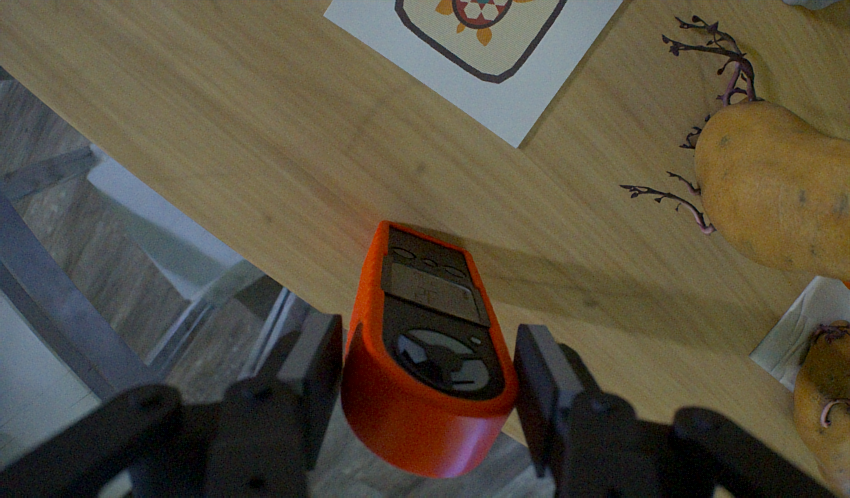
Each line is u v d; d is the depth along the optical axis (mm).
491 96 184
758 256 147
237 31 165
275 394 81
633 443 74
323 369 102
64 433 61
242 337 1154
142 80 167
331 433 1288
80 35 157
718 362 247
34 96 888
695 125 198
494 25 174
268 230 194
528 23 175
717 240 219
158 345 788
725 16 182
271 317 540
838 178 114
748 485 64
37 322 227
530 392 110
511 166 196
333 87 177
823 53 191
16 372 230
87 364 247
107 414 68
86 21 155
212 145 179
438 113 185
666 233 215
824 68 194
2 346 223
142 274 1067
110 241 1029
